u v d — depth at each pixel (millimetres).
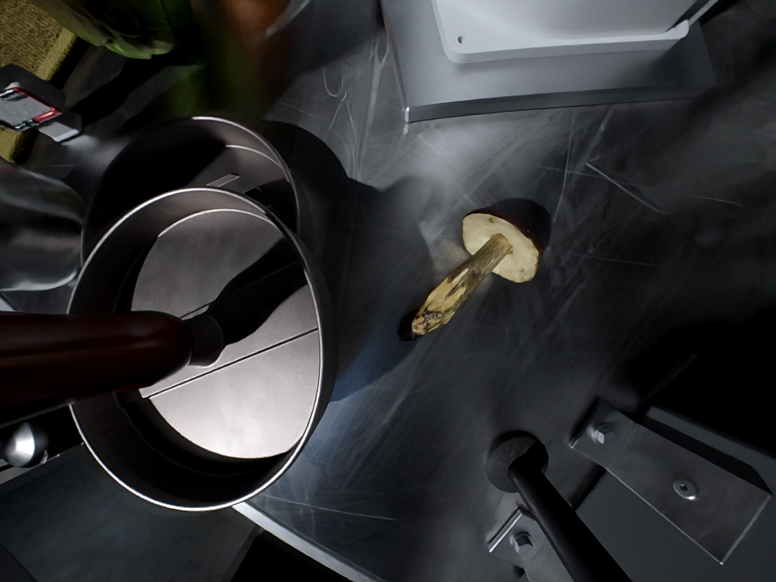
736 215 93
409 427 99
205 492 63
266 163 98
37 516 285
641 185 94
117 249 72
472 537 99
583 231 96
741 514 53
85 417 64
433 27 87
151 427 74
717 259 93
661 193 94
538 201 96
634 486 79
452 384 98
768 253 92
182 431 73
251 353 72
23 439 613
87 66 103
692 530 60
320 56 98
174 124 82
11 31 99
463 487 99
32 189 78
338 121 98
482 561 99
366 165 98
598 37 80
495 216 65
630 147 94
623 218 95
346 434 100
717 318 94
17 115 85
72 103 103
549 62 86
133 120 102
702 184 93
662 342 95
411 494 99
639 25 75
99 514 334
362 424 100
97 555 298
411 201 98
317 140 99
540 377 97
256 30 99
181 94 101
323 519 101
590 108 95
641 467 81
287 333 72
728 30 91
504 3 74
